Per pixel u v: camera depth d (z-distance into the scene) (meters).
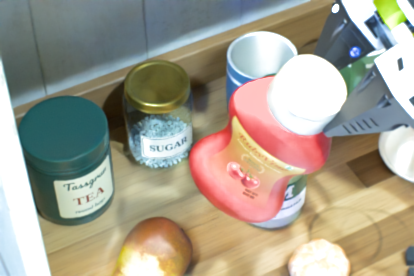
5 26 0.923
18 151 0.632
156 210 0.978
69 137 0.908
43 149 0.898
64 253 0.941
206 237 0.953
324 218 0.968
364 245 0.943
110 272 0.924
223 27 1.081
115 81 1.031
